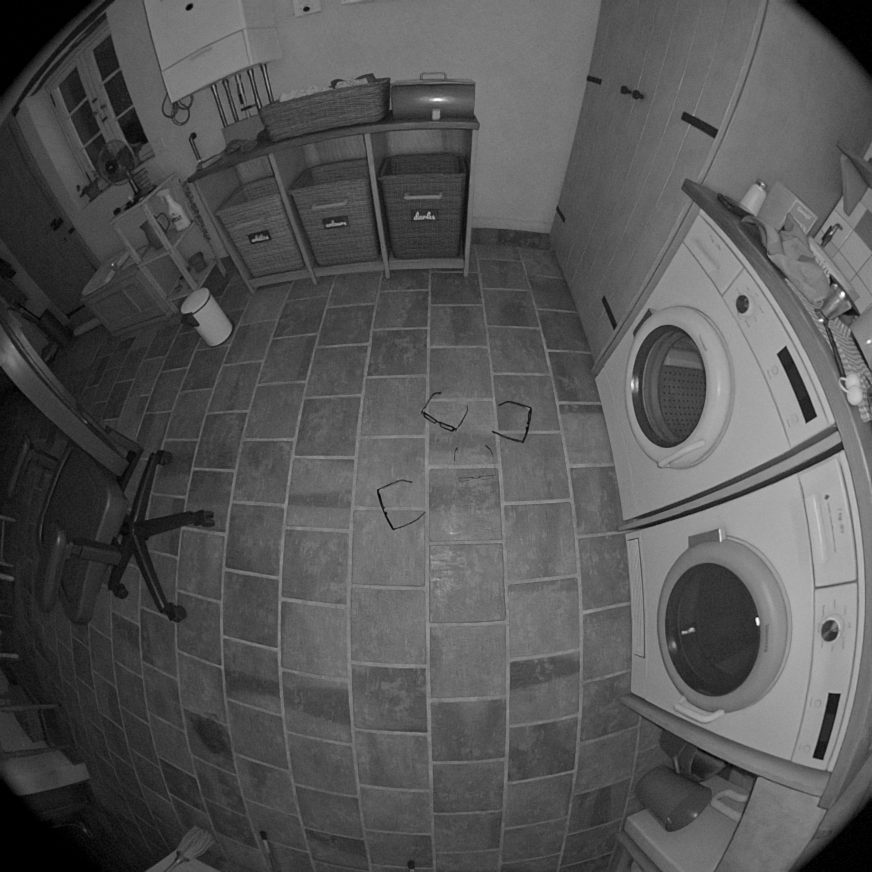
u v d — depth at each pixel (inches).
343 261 54.66
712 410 21.54
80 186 24.56
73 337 60.87
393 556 38.79
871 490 5.87
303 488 42.11
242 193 43.89
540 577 37.69
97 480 22.32
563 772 25.60
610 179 32.38
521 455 44.35
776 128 7.72
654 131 19.74
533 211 55.80
